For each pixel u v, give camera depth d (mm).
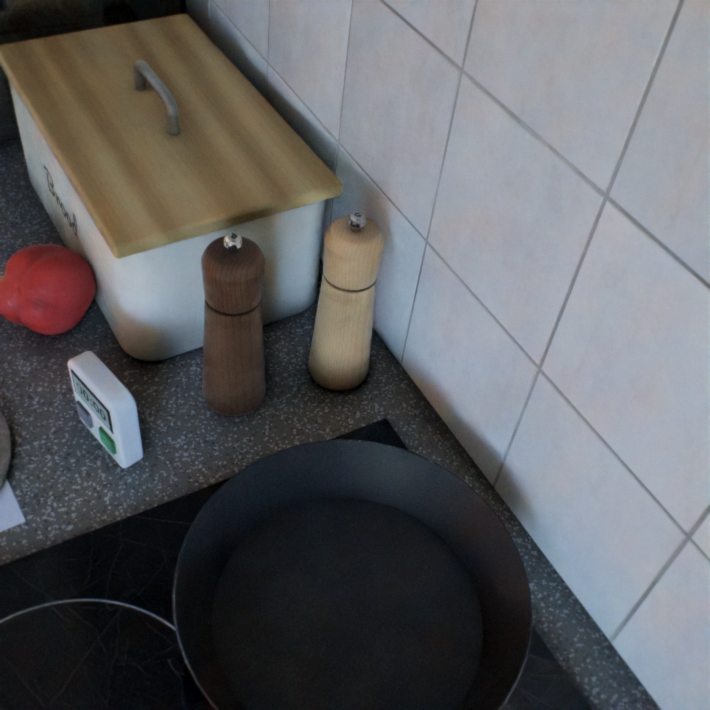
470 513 640
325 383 758
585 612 640
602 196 493
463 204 621
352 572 631
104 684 564
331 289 686
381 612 611
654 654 580
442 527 657
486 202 595
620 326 512
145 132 753
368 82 688
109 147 733
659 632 568
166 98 738
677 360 479
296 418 740
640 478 538
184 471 692
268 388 760
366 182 743
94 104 776
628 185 471
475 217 612
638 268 484
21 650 574
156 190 699
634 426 528
